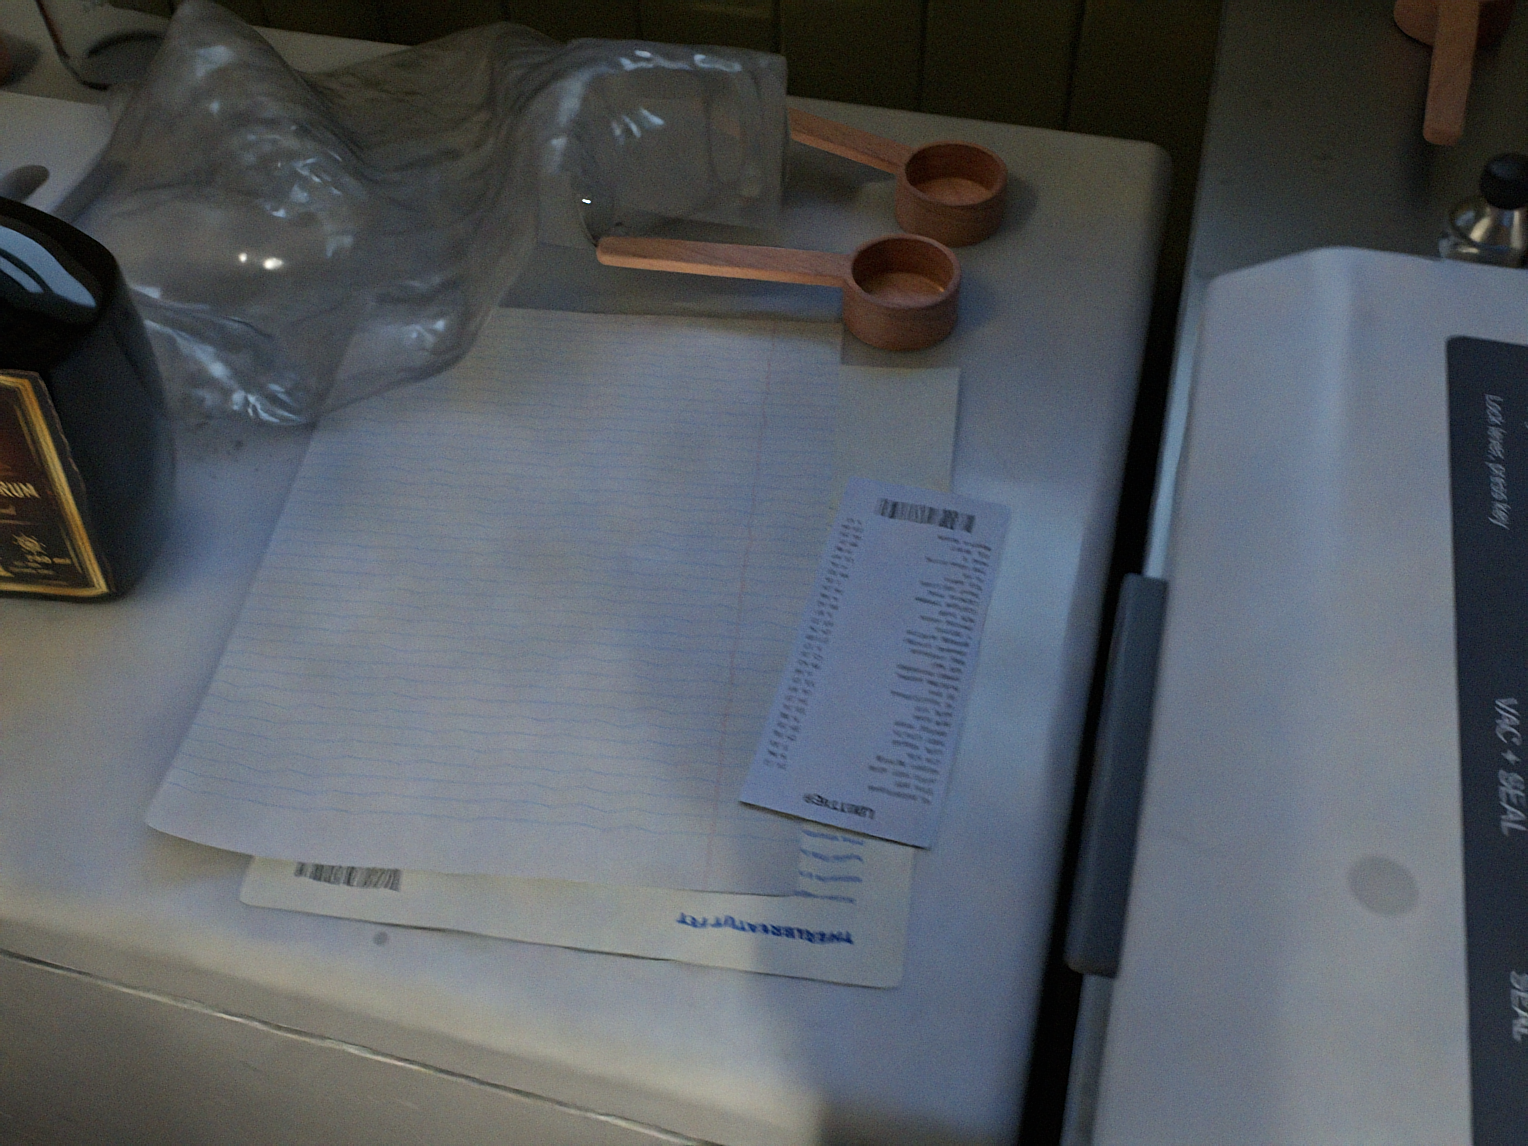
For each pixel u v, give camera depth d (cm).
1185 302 57.4
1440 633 35.7
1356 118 64.7
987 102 87.8
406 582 55.4
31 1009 57.8
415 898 47.0
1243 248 59.2
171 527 57.7
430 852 47.9
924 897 46.6
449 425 60.5
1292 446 40.5
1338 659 35.3
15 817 49.4
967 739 50.4
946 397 60.8
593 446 59.5
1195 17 80.5
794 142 73.3
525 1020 44.6
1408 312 43.2
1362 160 62.8
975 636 53.2
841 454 59.2
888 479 58.3
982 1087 42.7
